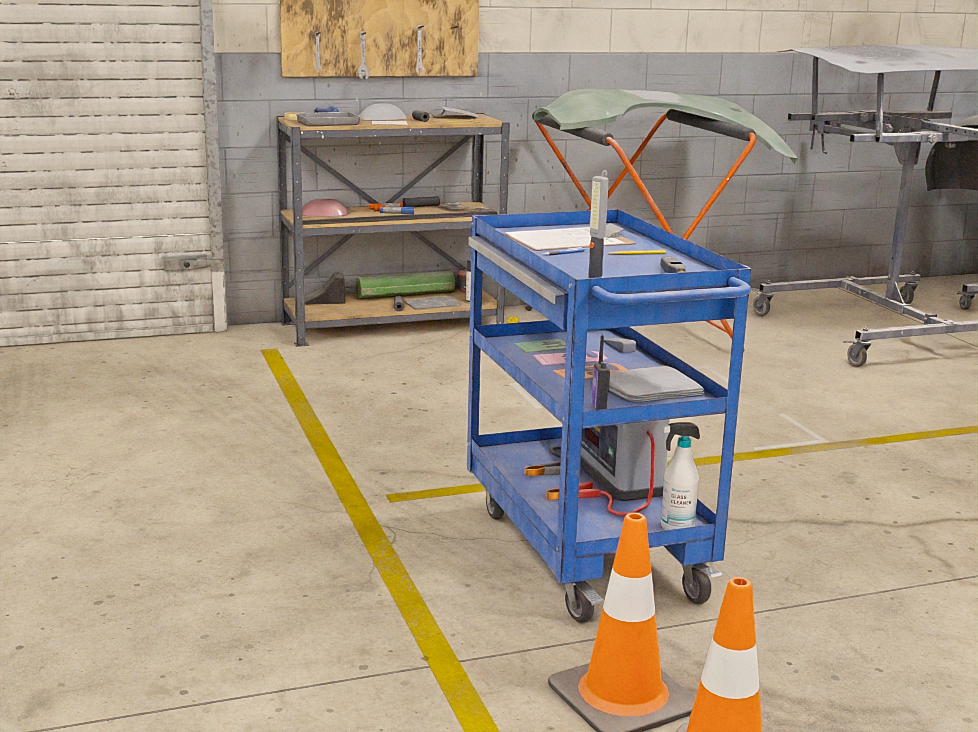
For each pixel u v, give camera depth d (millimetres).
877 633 3107
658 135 5984
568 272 3027
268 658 2929
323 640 3013
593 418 2930
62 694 2767
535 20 5602
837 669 2942
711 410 3035
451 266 5841
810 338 5599
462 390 4803
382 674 2874
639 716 2707
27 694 2763
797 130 6229
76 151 5071
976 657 3009
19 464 4005
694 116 5556
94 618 3087
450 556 3456
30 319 5206
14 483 3861
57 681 2816
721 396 3123
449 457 4148
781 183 6295
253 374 4928
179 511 3694
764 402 4753
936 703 2815
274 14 5219
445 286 5707
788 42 6058
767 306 5888
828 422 4558
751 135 5114
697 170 6113
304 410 4545
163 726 2661
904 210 5506
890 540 3620
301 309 5257
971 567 3467
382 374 4966
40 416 4425
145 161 5168
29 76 4931
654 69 5869
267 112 5336
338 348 5285
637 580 2669
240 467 4024
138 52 5034
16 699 2744
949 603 3265
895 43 6259
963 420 4613
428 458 4135
